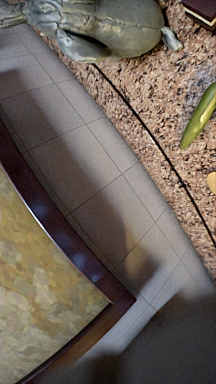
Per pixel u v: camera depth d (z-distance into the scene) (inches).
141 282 14.87
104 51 7.08
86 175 15.11
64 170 14.17
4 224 9.93
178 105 10.86
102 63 13.28
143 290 14.71
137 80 12.03
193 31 6.40
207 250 17.88
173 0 5.59
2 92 12.67
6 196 10.49
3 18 5.01
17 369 6.41
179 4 5.59
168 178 16.64
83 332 9.70
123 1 5.06
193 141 11.79
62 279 10.84
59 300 10.19
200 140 11.23
